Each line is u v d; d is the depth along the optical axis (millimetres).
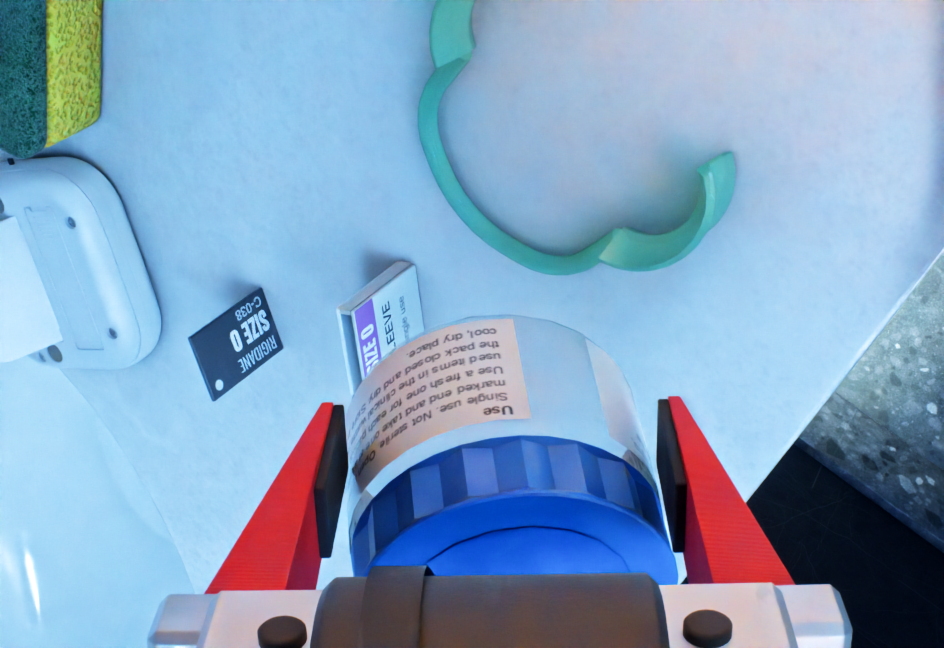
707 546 220
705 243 360
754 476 386
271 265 444
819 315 353
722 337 371
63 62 422
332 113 403
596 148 364
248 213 439
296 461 251
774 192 343
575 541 253
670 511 251
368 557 259
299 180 421
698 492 236
